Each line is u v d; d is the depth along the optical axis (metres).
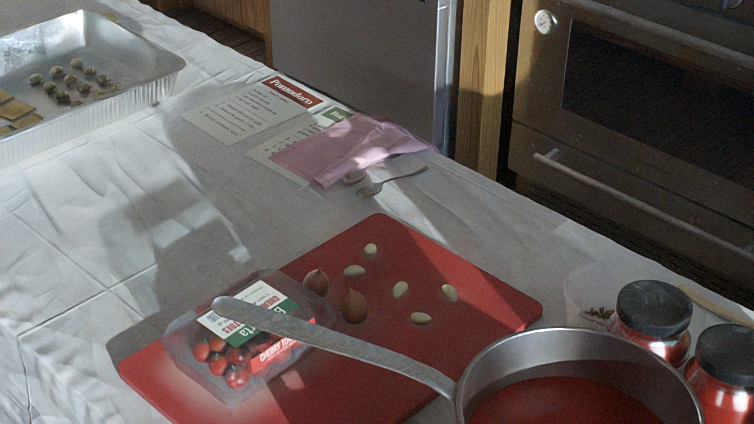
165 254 1.447
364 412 1.185
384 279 1.381
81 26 1.953
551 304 1.361
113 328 1.321
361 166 1.609
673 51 2.446
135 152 1.665
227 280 1.400
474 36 2.742
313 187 1.584
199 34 2.012
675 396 0.968
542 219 1.517
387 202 1.552
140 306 1.356
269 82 1.854
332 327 1.303
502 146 3.235
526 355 1.023
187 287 1.388
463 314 1.324
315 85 3.241
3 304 1.355
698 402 0.933
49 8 2.114
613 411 1.005
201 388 1.216
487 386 1.011
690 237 2.638
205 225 1.503
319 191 1.575
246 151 1.669
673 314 1.100
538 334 1.014
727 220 2.535
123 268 1.421
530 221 1.513
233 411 1.186
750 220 2.488
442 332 1.296
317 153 1.655
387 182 1.596
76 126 1.679
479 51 2.751
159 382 1.223
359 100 3.115
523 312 1.327
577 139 2.772
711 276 2.698
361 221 1.489
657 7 2.428
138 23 2.056
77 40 1.954
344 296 1.294
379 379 1.228
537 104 2.823
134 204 1.546
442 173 1.616
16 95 1.810
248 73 1.885
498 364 1.010
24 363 1.329
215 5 4.069
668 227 2.675
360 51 3.017
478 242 1.471
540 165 2.909
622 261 1.436
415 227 1.500
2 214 1.525
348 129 1.717
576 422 0.993
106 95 1.680
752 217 2.480
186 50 1.960
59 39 1.928
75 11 1.944
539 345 1.021
